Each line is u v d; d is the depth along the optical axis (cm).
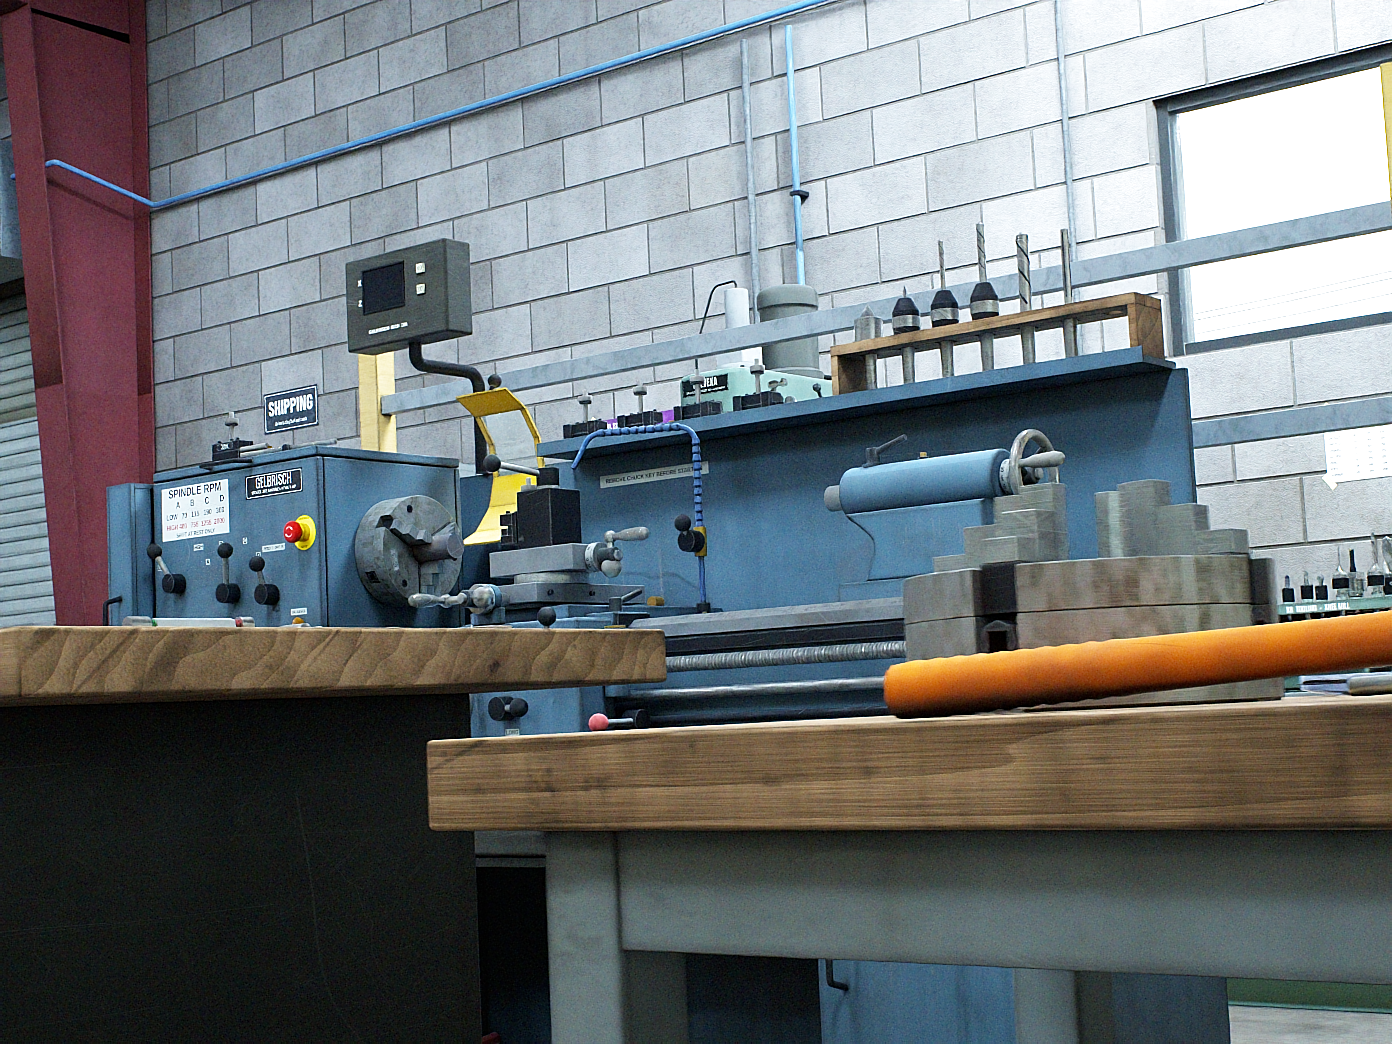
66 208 929.7
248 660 138.2
